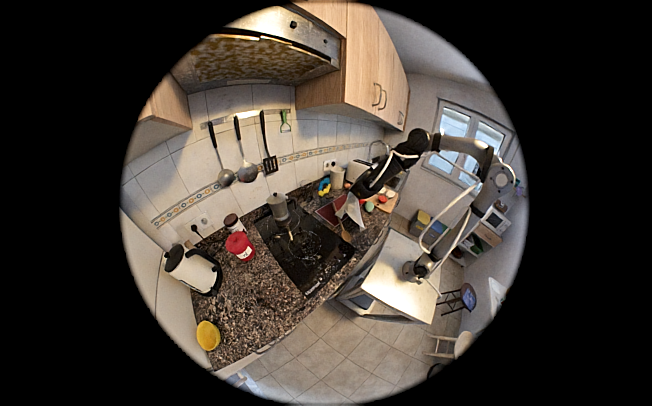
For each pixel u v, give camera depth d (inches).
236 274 13.14
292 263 16.13
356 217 18.64
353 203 18.21
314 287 13.32
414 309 8.43
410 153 9.25
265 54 4.04
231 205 18.38
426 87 23.76
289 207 26.76
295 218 24.00
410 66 18.74
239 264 14.68
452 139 5.02
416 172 54.25
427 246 51.62
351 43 5.28
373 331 23.16
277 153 21.24
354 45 5.65
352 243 19.67
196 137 8.33
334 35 4.12
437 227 46.77
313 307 11.14
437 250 8.80
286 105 16.44
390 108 22.11
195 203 12.06
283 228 21.68
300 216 24.52
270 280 13.64
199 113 6.78
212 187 13.97
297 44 3.98
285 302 11.33
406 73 25.33
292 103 16.95
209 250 15.13
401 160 10.71
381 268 14.63
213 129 9.56
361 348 18.11
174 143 5.78
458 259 35.86
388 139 57.58
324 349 18.81
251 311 9.23
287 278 14.28
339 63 7.69
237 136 13.12
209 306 7.31
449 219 45.59
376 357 13.85
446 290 27.11
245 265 14.79
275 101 14.53
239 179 17.67
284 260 16.41
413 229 57.94
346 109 17.08
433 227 47.09
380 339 19.79
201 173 11.45
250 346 5.08
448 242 7.40
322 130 26.30
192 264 7.40
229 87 7.66
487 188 3.03
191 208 11.62
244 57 3.42
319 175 34.48
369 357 14.43
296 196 30.80
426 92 25.60
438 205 49.83
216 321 6.03
